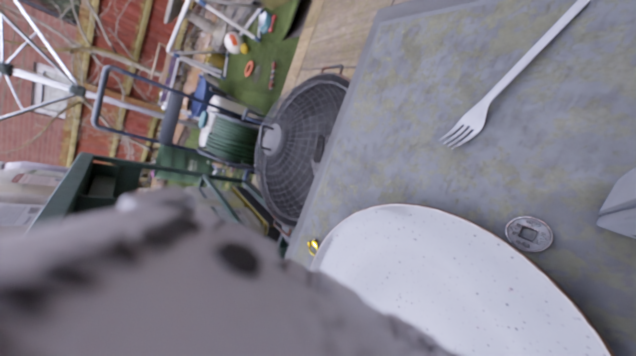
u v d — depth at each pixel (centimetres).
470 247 18.4
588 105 16.5
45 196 65.2
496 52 21.3
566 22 17.7
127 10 388.2
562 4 18.5
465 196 21.1
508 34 20.9
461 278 19.3
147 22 407.5
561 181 16.8
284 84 164.8
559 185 16.9
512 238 18.0
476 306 18.3
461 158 21.9
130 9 389.4
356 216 26.1
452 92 23.6
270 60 189.1
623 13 16.1
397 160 26.8
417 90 26.5
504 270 16.6
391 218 23.6
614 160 15.2
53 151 555.9
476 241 17.9
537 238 17.0
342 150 33.5
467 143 21.8
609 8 16.6
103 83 93.5
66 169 86.5
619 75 15.7
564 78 17.7
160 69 457.0
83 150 479.5
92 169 96.7
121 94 445.0
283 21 181.6
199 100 114.4
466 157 21.6
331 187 33.8
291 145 97.6
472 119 21.3
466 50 23.3
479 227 17.5
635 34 15.5
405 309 22.3
